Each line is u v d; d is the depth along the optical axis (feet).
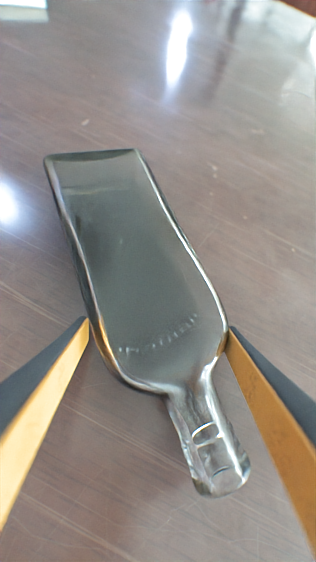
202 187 0.702
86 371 0.406
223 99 1.004
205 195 0.688
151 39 1.139
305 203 0.778
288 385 0.262
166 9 1.398
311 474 0.186
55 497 0.325
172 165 0.720
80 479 0.339
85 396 0.388
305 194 0.802
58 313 0.441
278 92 1.172
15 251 0.480
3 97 0.699
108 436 0.370
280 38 1.635
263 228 0.676
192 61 1.122
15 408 0.198
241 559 0.336
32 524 0.308
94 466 0.349
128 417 0.388
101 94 0.819
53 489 0.328
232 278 0.568
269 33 1.634
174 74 1.015
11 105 0.690
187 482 0.364
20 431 0.193
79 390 0.391
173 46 1.157
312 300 0.590
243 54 1.320
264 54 1.399
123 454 0.363
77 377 0.399
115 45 1.024
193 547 0.331
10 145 0.614
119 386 0.406
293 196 0.782
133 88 0.885
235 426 0.416
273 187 0.781
